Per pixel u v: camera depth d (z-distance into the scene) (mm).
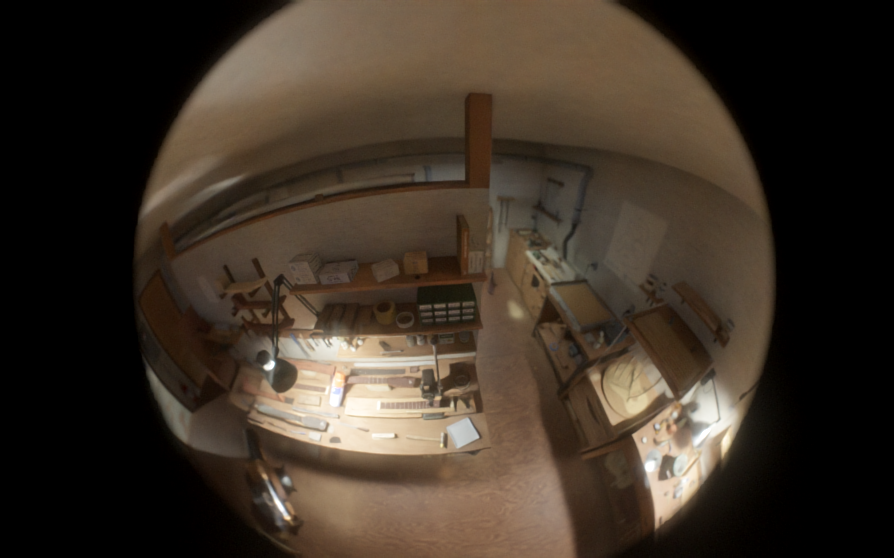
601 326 1675
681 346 743
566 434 1513
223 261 752
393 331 931
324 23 74
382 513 908
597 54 145
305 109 412
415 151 2686
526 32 150
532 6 76
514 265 3558
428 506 1025
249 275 852
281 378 577
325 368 1255
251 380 1182
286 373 606
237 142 361
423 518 915
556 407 1792
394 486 1167
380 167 2756
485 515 939
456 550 620
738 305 373
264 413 876
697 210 707
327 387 1174
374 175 2817
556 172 2631
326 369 1252
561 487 1051
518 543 626
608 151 1522
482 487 1184
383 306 1015
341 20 83
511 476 1249
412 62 287
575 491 971
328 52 159
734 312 409
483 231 899
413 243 897
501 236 3729
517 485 1163
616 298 1782
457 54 260
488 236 3674
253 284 801
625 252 1608
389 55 236
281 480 818
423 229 863
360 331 924
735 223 358
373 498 1027
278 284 703
